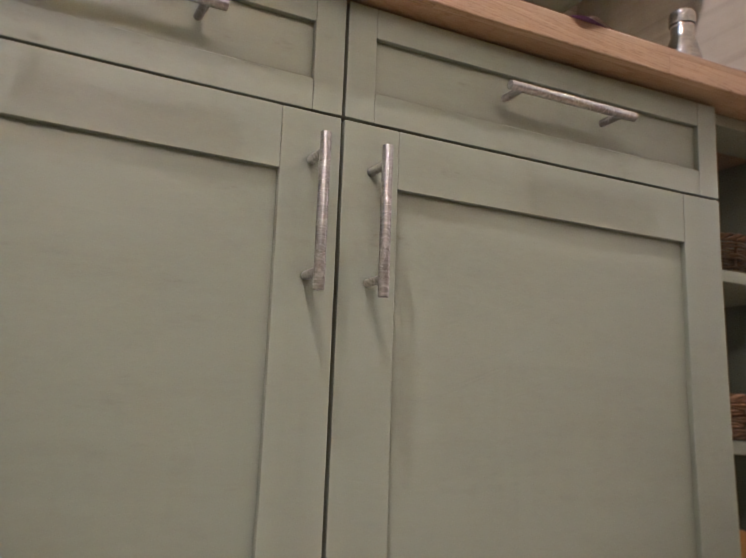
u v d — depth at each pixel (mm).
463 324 887
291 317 784
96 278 712
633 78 1056
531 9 945
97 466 688
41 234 697
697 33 1526
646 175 1049
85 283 707
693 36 1417
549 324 944
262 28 829
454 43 935
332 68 852
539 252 955
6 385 666
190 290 749
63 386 686
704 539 990
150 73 764
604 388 968
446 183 898
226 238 774
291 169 810
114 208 729
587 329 970
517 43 968
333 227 822
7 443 660
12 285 680
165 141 753
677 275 1057
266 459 749
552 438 919
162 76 769
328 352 796
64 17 729
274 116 811
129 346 716
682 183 1078
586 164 1003
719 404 1041
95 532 680
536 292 943
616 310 997
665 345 1026
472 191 913
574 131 1013
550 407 925
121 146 741
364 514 787
